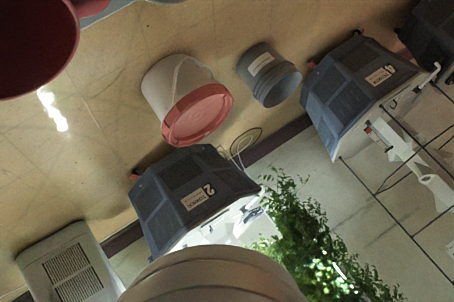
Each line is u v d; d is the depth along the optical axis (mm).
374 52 2546
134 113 2042
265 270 147
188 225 2133
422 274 2845
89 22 399
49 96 1639
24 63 288
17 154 1782
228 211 2209
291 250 1930
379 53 2535
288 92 2307
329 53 2587
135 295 137
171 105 1757
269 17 2090
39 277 2333
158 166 2348
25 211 2134
